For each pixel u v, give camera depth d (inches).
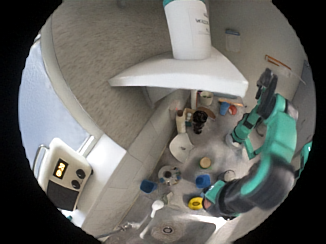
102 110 6.19
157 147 16.60
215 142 18.23
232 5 10.58
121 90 7.80
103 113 6.31
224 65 3.73
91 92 4.98
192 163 15.85
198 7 2.57
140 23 6.93
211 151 16.83
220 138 18.61
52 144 2.17
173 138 21.72
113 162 7.13
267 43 13.02
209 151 16.97
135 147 10.47
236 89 2.56
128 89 8.61
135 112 10.21
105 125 6.60
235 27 19.74
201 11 2.78
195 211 7.22
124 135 8.94
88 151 7.93
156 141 15.80
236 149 14.74
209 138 19.49
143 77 4.24
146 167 13.63
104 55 5.10
